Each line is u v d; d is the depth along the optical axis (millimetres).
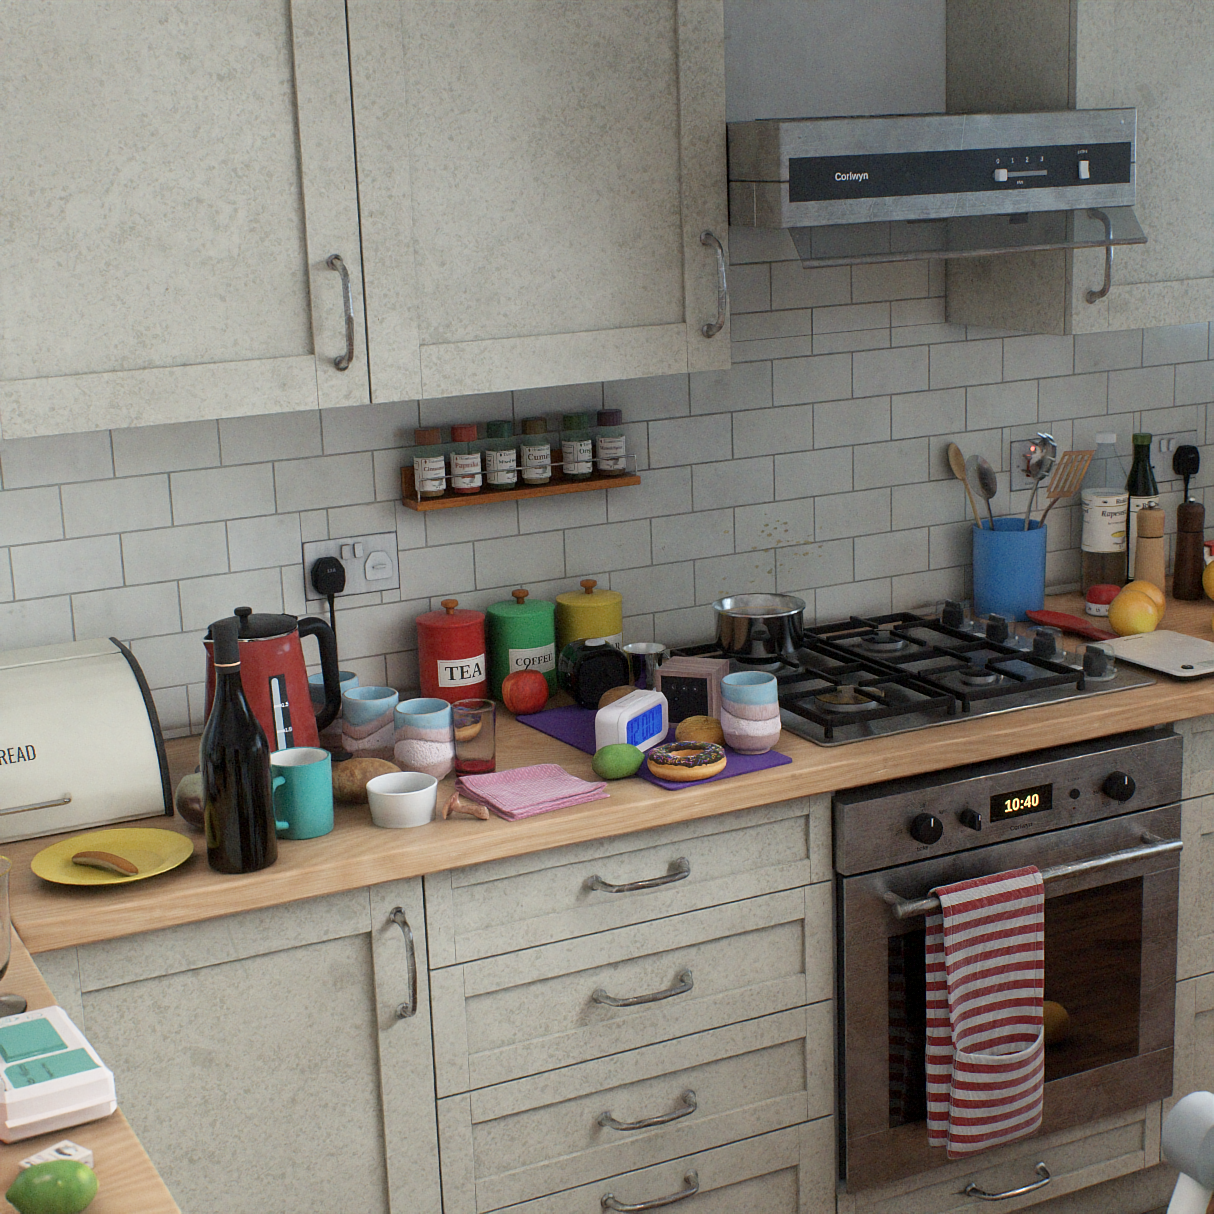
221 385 2561
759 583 3359
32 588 2828
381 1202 2611
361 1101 2570
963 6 3270
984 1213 3071
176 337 2532
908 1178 2990
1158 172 3165
